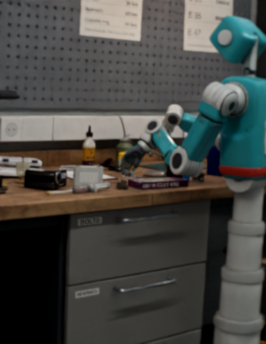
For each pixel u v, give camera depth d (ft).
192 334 7.417
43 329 6.607
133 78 8.982
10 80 7.894
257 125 6.315
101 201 6.328
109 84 8.759
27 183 6.620
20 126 7.875
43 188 6.590
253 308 6.657
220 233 10.437
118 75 8.828
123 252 6.670
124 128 8.614
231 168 6.486
